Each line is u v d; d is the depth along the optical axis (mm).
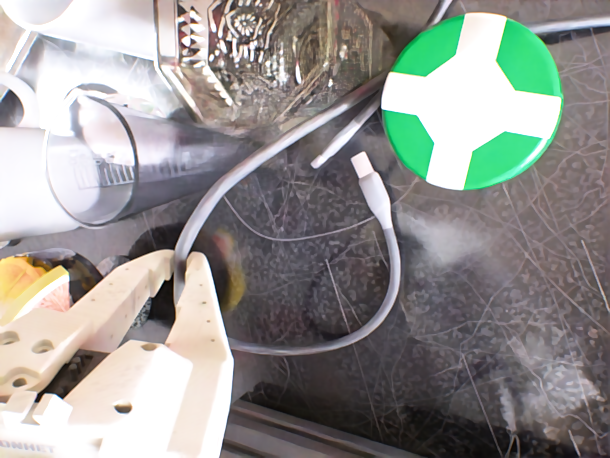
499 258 267
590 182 244
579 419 260
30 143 352
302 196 313
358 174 286
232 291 347
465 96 192
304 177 311
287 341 332
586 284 250
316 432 319
